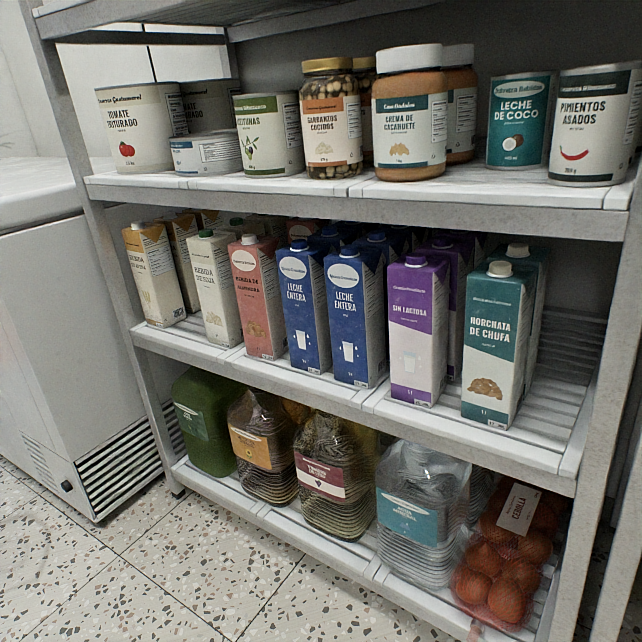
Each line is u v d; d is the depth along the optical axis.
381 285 0.772
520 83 0.573
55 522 1.324
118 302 1.086
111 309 1.182
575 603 0.686
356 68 0.695
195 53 1.306
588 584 1.033
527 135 0.596
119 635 1.026
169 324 1.102
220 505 1.323
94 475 1.232
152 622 1.044
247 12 1.011
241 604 1.061
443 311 0.704
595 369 0.799
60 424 1.132
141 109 0.878
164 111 0.899
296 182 0.688
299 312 0.820
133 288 1.221
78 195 1.066
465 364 0.675
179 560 1.177
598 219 0.475
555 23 0.834
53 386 1.101
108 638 1.022
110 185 0.926
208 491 1.224
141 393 1.209
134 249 1.030
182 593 1.098
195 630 1.019
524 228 0.519
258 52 1.192
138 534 1.259
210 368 0.987
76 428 1.167
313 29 1.087
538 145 0.604
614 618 0.658
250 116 0.710
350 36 1.045
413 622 0.993
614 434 0.551
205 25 1.110
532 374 0.757
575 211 0.484
